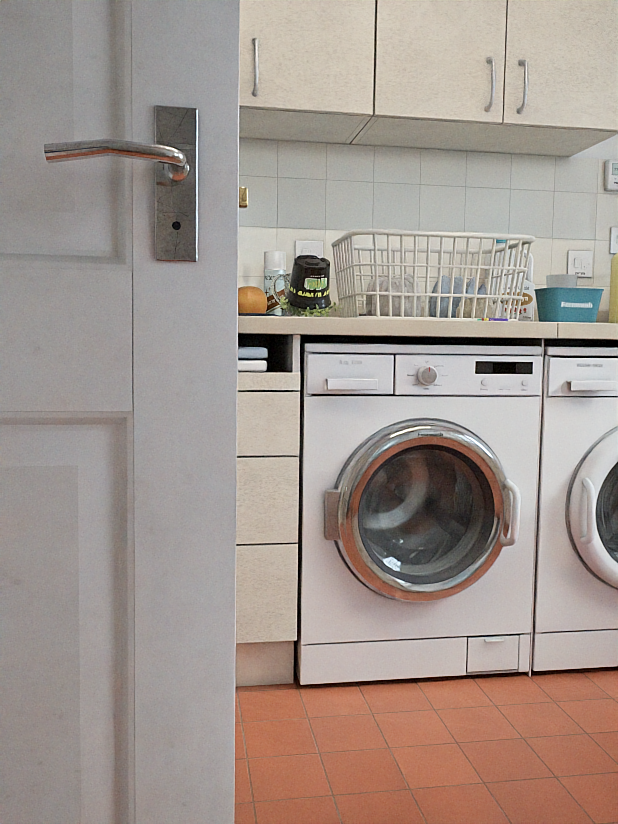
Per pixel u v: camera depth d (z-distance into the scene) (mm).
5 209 732
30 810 785
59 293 745
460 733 1683
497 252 2265
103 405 762
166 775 806
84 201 747
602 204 2505
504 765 1558
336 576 1861
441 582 1863
